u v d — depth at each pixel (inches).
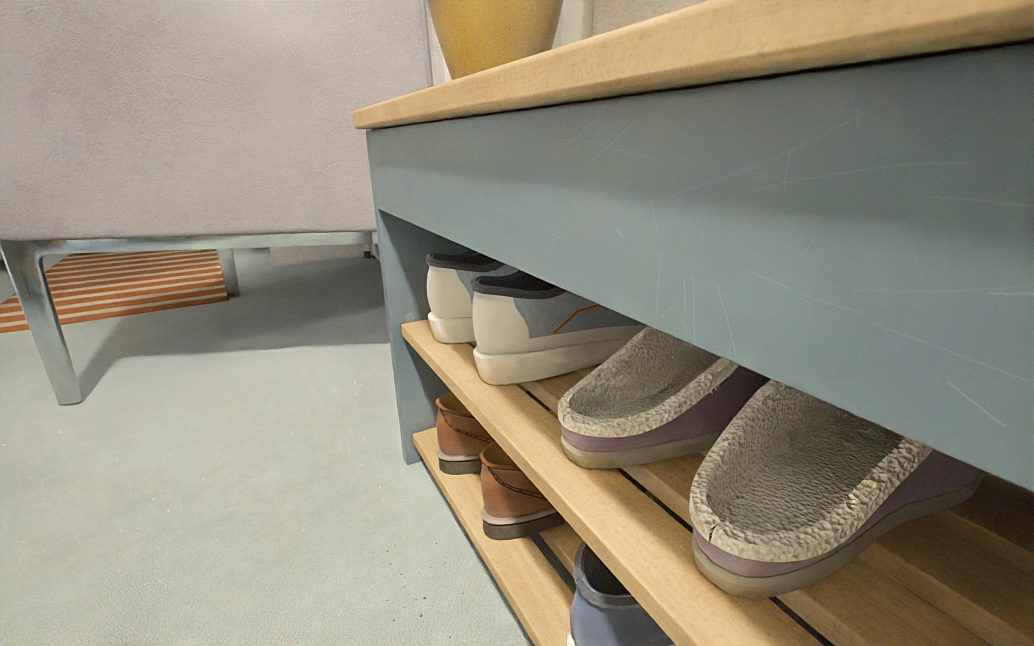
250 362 40.48
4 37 26.20
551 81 8.01
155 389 36.11
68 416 32.58
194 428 31.05
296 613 18.68
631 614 13.04
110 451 28.78
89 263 75.63
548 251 9.95
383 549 21.60
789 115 5.18
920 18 3.71
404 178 17.88
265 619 18.45
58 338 32.42
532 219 10.28
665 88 6.66
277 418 32.10
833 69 4.76
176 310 53.61
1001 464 4.13
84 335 46.69
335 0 27.48
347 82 28.83
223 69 27.87
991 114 3.80
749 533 9.08
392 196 19.79
